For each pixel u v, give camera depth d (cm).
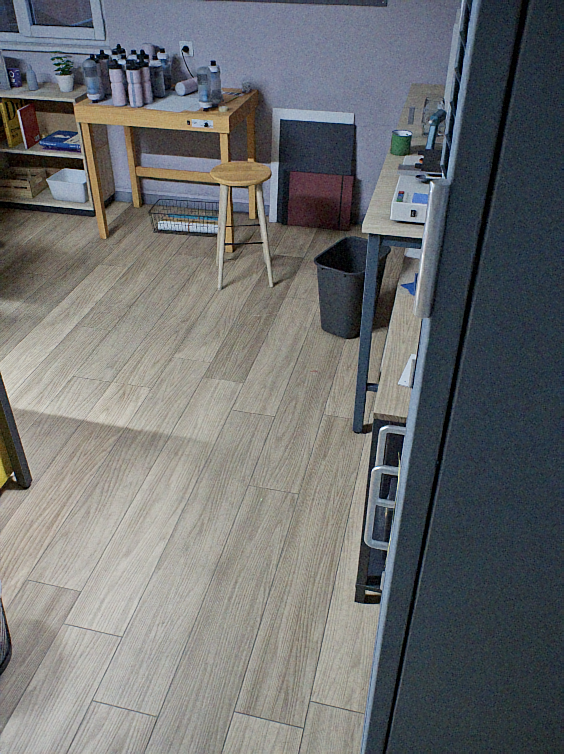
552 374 34.5
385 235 220.3
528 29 26.2
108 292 364.5
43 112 446.8
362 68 386.2
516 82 27.3
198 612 203.6
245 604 205.8
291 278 377.9
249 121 409.1
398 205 212.7
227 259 397.3
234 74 404.9
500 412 36.6
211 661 190.6
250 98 389.8
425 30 367.8
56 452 261.1
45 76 433.5
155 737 173.5
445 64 375.0
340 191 419.9
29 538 226.5
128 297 360.1
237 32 391.1
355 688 184.2
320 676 187.0
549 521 40.2
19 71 435.7
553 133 28.1
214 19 390.0
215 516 234.6
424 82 382.7
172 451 261.6
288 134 414.5
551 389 35.0
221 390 293.5
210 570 216.0
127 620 201.2
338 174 417.9
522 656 47.9
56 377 301.1
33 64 430.8
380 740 59.5
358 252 334.9
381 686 54.6
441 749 57.6
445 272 32.9
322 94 399.5
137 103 367.6
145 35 404.2
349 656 191.9
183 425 274.3
